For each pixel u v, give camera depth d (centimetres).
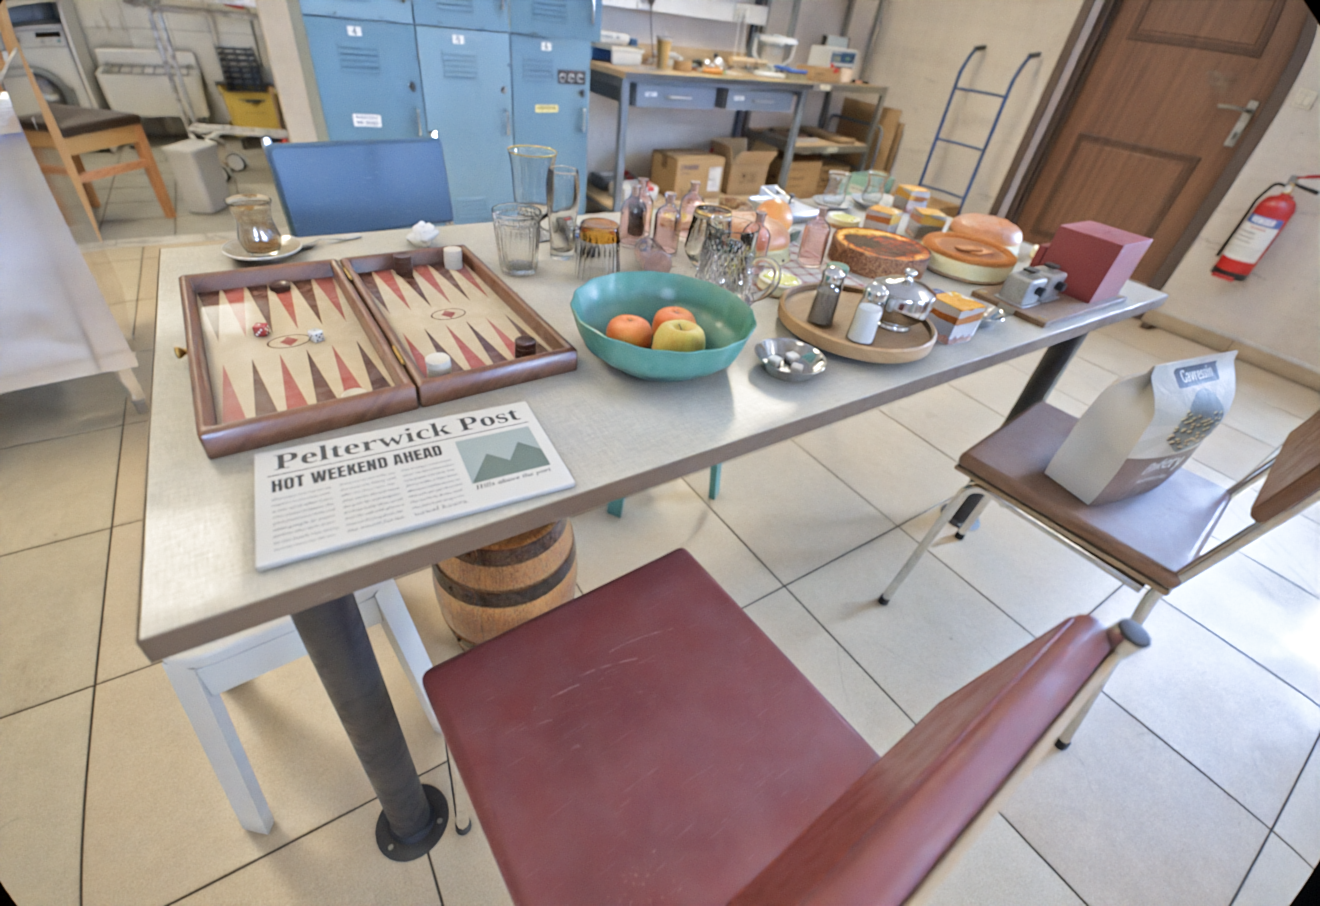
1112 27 315.6
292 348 68.8
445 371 64.9
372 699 67.2
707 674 69.9
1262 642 144.9
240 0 298.1
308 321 74.4
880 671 127.0
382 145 131.4
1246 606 154.5
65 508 138.8
